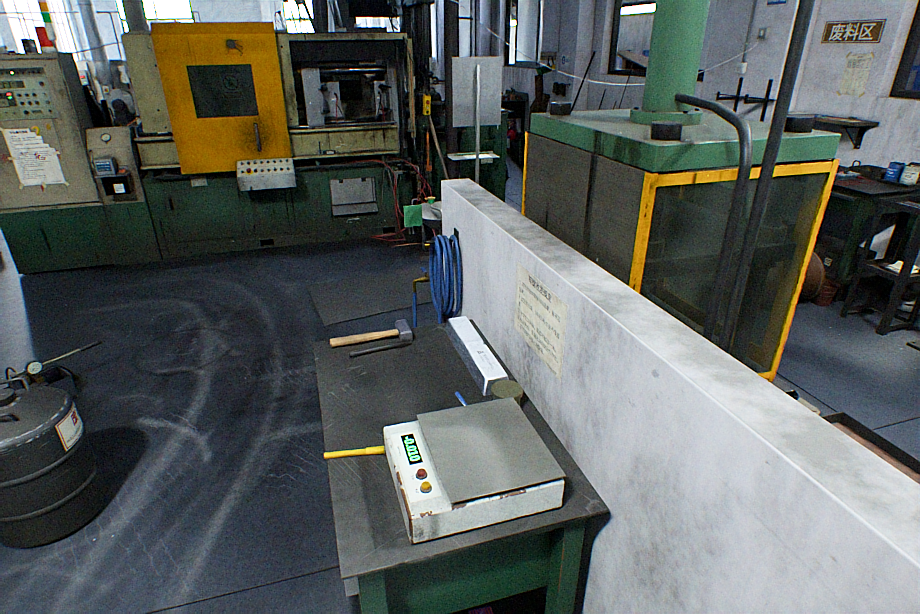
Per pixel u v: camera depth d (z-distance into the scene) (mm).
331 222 5081
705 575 875
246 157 4517
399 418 1376
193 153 4389
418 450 1146
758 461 733
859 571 606
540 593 1664
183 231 4723
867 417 2647
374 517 1086
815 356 3174
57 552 1978
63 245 4451
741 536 783
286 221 4945
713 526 841
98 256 4565
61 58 3958
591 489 1148
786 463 687
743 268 1022
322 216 5021
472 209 1805
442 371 1574
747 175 991
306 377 3031
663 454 944
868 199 3524
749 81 4764
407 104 5113
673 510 937
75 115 4097
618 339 1037
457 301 2060
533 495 1052
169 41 4022
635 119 1458
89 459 2089
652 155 1156
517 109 9824
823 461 679
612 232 1337
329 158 5003
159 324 3636
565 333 1255
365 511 1100
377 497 1135
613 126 1404
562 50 7844
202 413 2738
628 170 1237
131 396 2878
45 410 1926
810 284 3626
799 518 678
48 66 3903
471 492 1018
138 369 3123
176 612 1763
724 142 1183
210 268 4561
